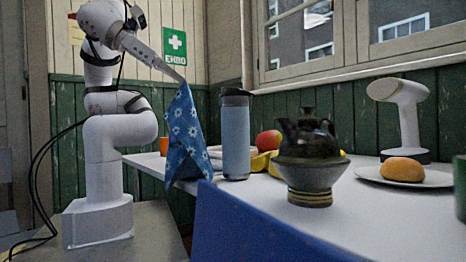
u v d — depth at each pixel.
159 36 1.752
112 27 0.549
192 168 0.674
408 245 0.288
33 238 0.545
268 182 0.608
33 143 1.307
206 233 0.363
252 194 0.512
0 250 0.873
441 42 0.883
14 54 1.451
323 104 1.168
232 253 0.291
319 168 0.387
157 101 1.739
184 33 1.873
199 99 1.956
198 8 1.956
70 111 1.412
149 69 1.706
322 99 1.172
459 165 0.341
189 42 1.903
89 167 0.527
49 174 1.348
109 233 0.514
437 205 0.414
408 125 0.746
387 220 0.359
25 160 1.478
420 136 0.863
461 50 0.841
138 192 1.223
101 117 0.543
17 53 1.459
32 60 1.307
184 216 1.864
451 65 0.791
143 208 0.718
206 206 0.373
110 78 0.729
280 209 0.419
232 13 1.719
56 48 1.373
